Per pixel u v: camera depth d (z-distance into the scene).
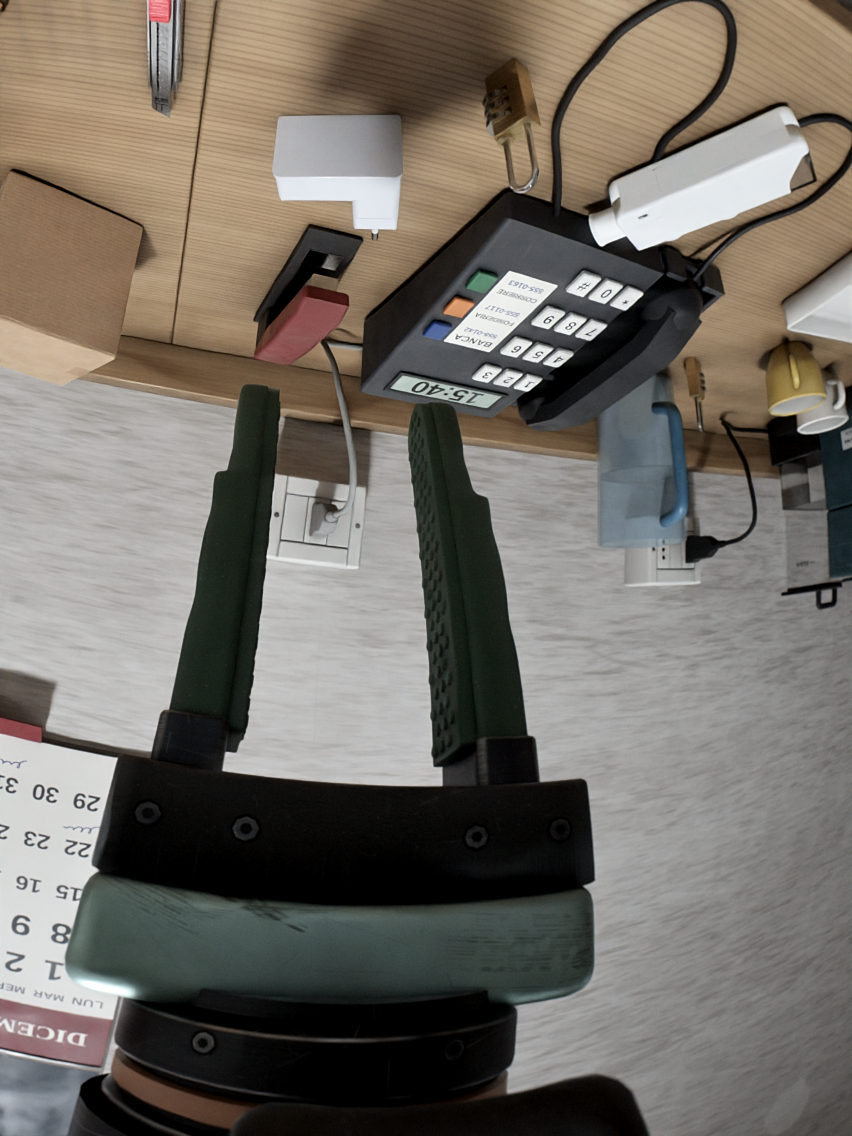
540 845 0.063
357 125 0.299
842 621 0.526
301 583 0.571
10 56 0.306
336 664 0.537
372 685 0.528
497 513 0.608
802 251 0.296
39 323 0.376
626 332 0.399
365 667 0.536
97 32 0.284
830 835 0.365
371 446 0.635
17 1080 0.291
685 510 0.406
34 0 0.270
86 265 0.405
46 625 0.539
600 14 0.212
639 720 0.499
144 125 0.342
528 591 0.570
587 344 0.417
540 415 0.445
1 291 0.369
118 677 0.523
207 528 0.133
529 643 0.545
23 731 0.480
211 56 0.288
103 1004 0.355
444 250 0.388
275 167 0.300
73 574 0.563
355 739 0.503
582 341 0.391
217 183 0.380
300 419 0.641
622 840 0.431
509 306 0.373
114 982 0.052
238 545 0.128
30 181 0.402
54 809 0.456
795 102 0.207
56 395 0.640
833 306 0.329
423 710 0.516
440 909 0.058
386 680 0.530
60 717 0.502
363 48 0.264
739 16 0.184
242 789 0.078
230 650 0.108
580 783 0.071
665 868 0.402
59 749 0.483
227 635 0.110
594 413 0.416
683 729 0.488
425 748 0.498
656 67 0.225
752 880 0.363
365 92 0.289
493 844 0.065
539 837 0.064
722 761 0.460
